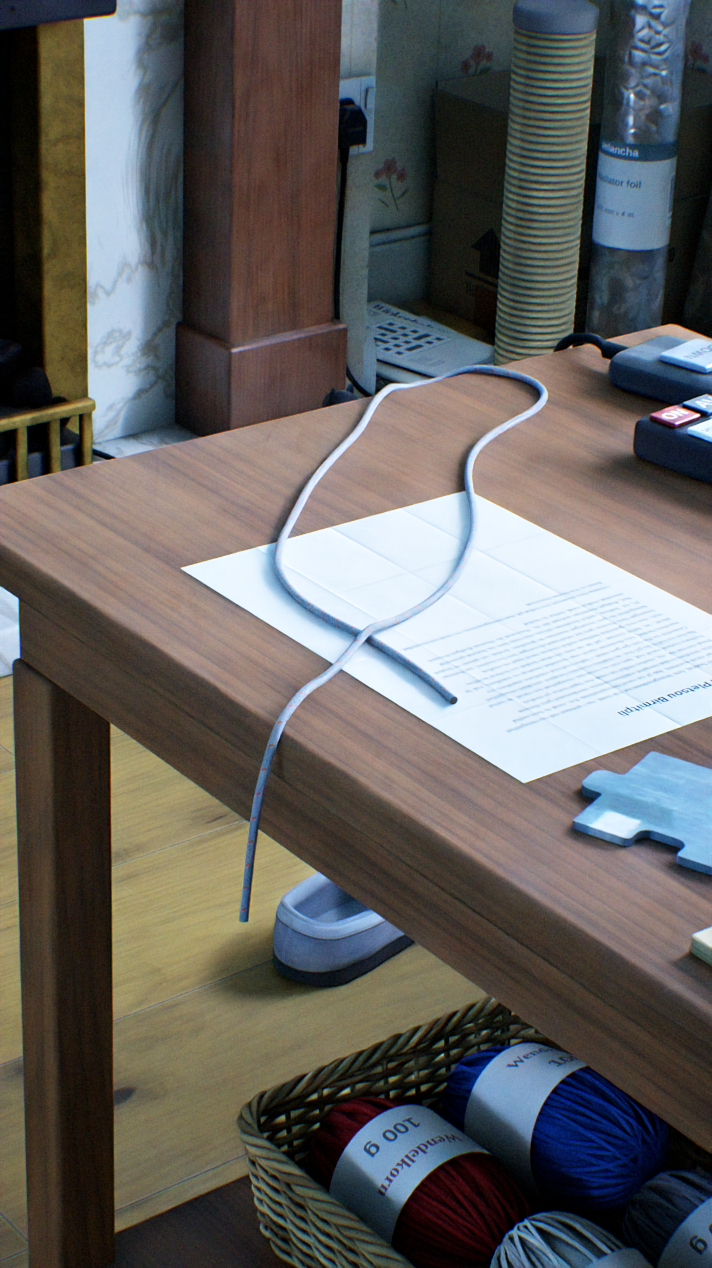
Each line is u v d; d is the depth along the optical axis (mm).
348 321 3015
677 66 3036
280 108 2689
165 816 2192
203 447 1293
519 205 2780
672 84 3041
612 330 3169
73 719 1244
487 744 1020
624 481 1272
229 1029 1913
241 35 2624
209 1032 1909
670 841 953
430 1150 1356
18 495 1230
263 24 2636
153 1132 1798
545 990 972
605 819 962
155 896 2077
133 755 2287
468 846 949
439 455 1294
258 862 2130
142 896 2076
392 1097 1465
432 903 1018
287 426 1323
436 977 1985
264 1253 1417
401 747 1016
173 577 1152
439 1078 1486
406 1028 1922
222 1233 1431
